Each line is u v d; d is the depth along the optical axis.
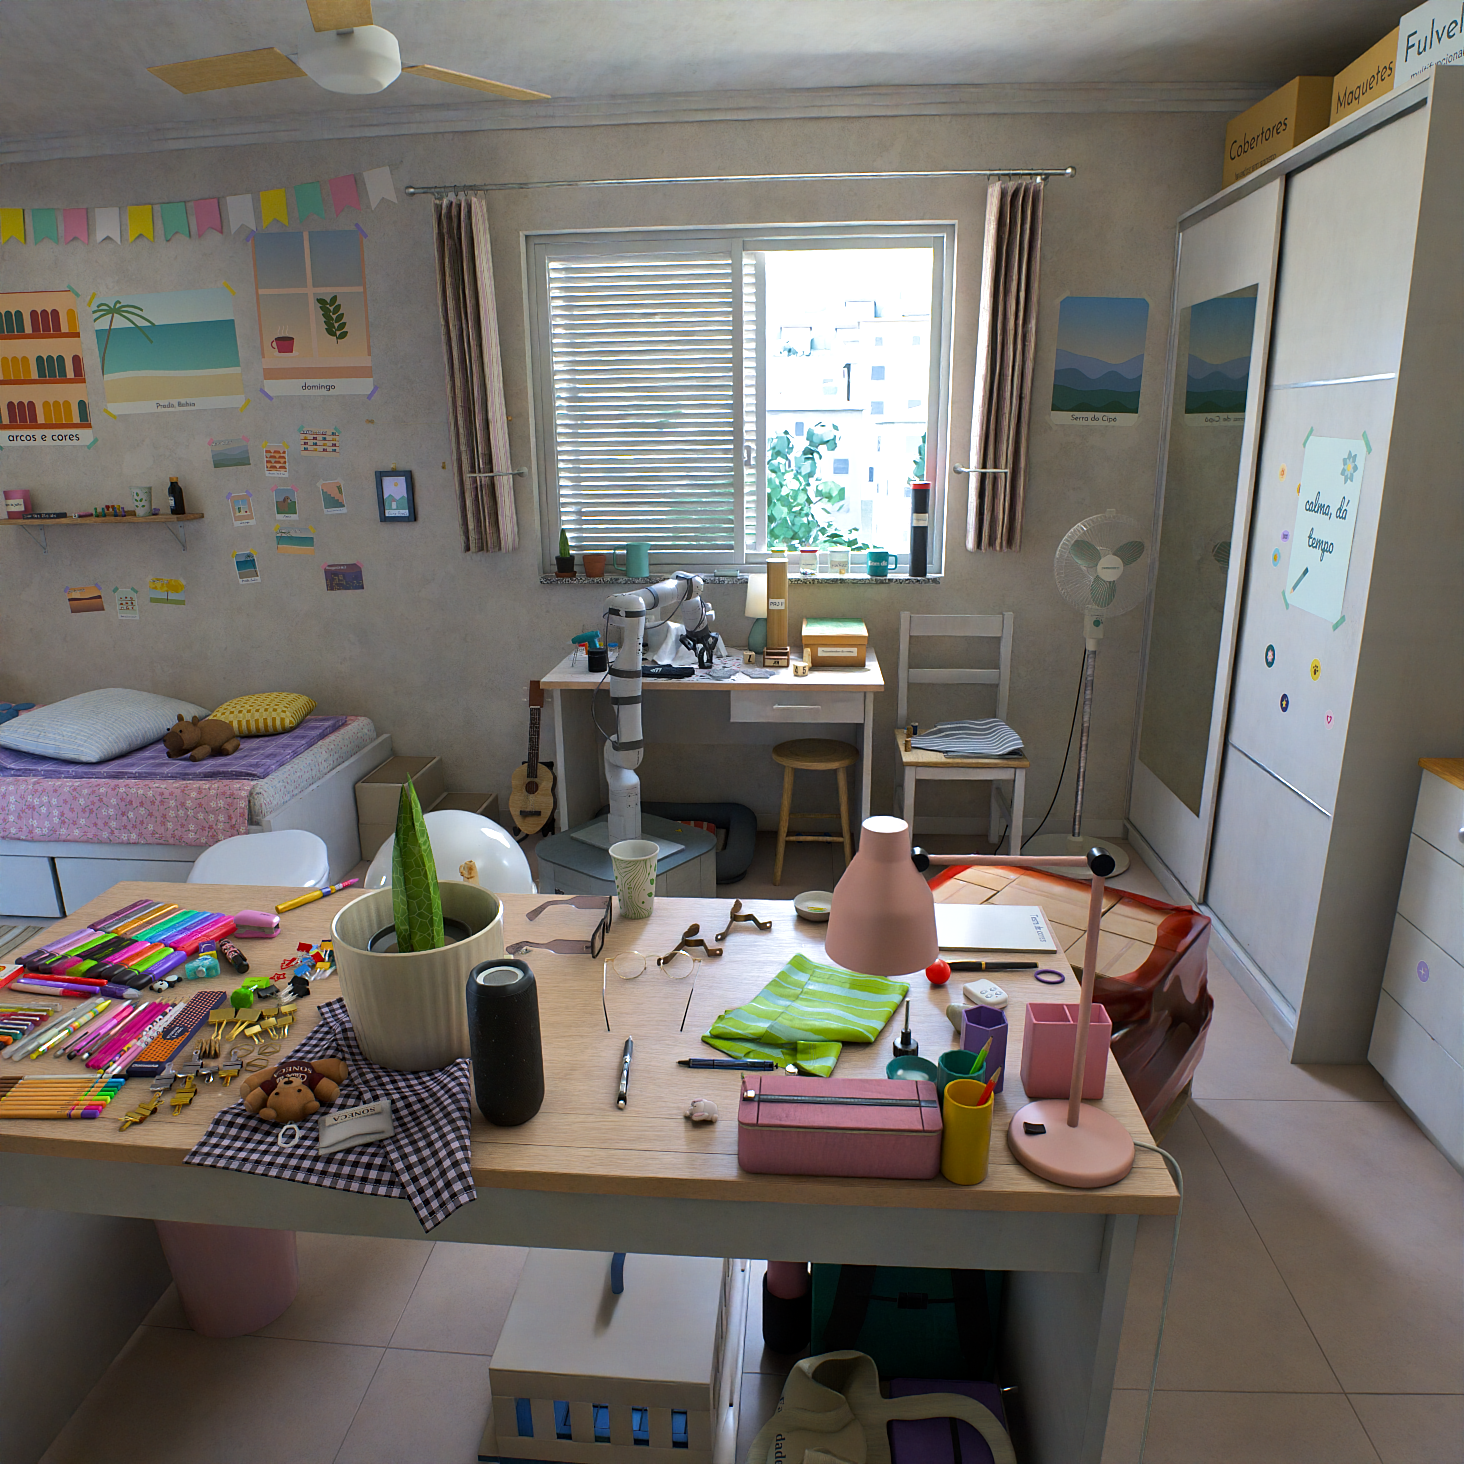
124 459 3.835
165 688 4.081
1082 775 3.636
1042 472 3.595
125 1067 1.247
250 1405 1.607
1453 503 2.100
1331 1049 2.466
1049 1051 1.163
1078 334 3.461
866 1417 1.435
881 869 0.993
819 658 3.471
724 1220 1.124
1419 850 2.185
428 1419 1.589
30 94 3.079
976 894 2.395
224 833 3.146
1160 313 3.421
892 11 2.656
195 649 4.025
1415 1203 2.007
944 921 1.606
